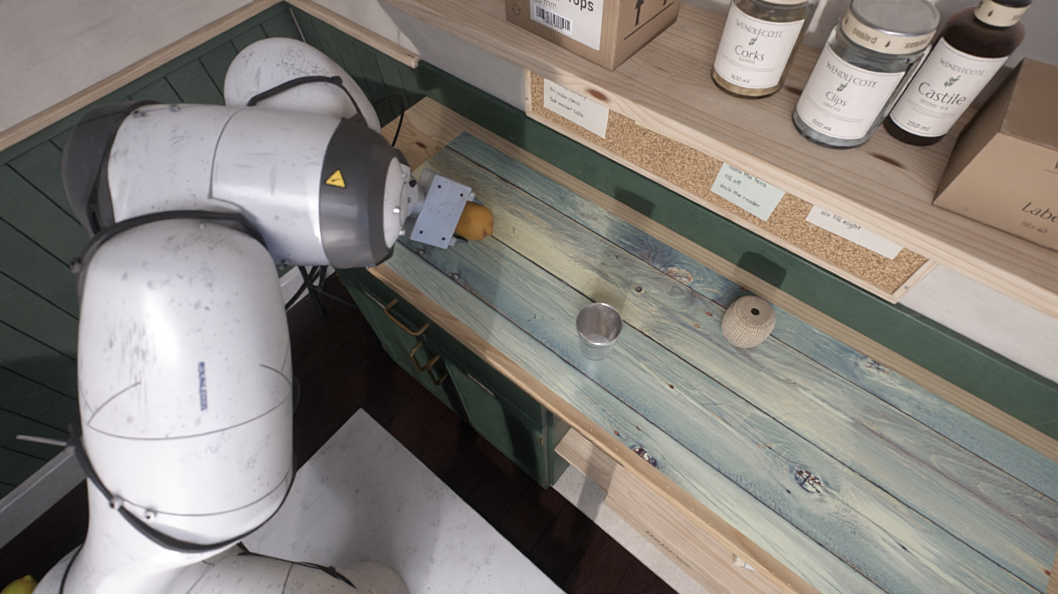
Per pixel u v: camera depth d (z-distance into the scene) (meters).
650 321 0.907
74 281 1.370
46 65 1.106
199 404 0.275
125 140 0.317
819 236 0.803
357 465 0.759
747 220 0.876
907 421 0.795
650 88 0.601
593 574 1.502
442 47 1.121
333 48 1.430
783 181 0.531
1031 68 0.456
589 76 0.618
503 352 0.886
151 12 1.201
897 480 0.749
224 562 0.368
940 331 0.773
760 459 0.773
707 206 0.908
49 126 1.152
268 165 0.321
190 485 0.283
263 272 0.300
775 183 0.539
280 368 0.315
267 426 0.310
